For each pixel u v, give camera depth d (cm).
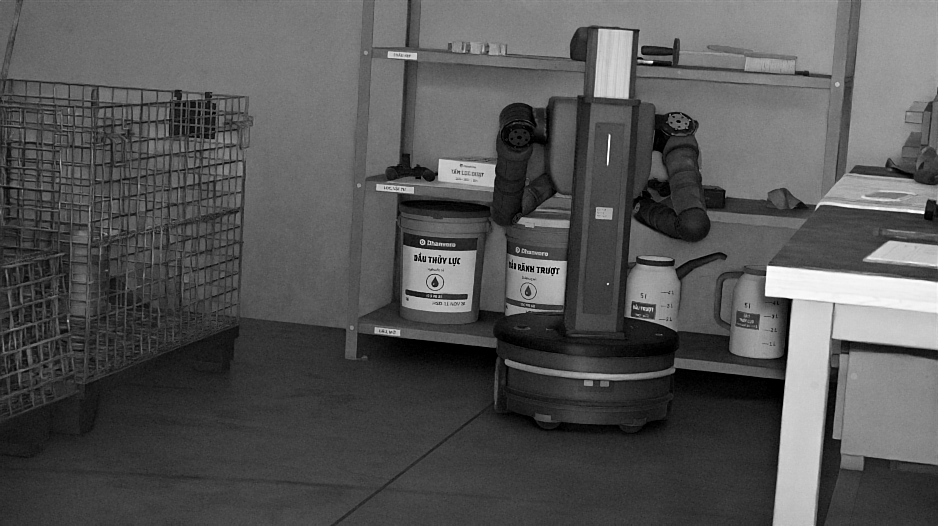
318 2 612.1
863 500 356.1
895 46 562.7
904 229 255.8
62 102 642.7
